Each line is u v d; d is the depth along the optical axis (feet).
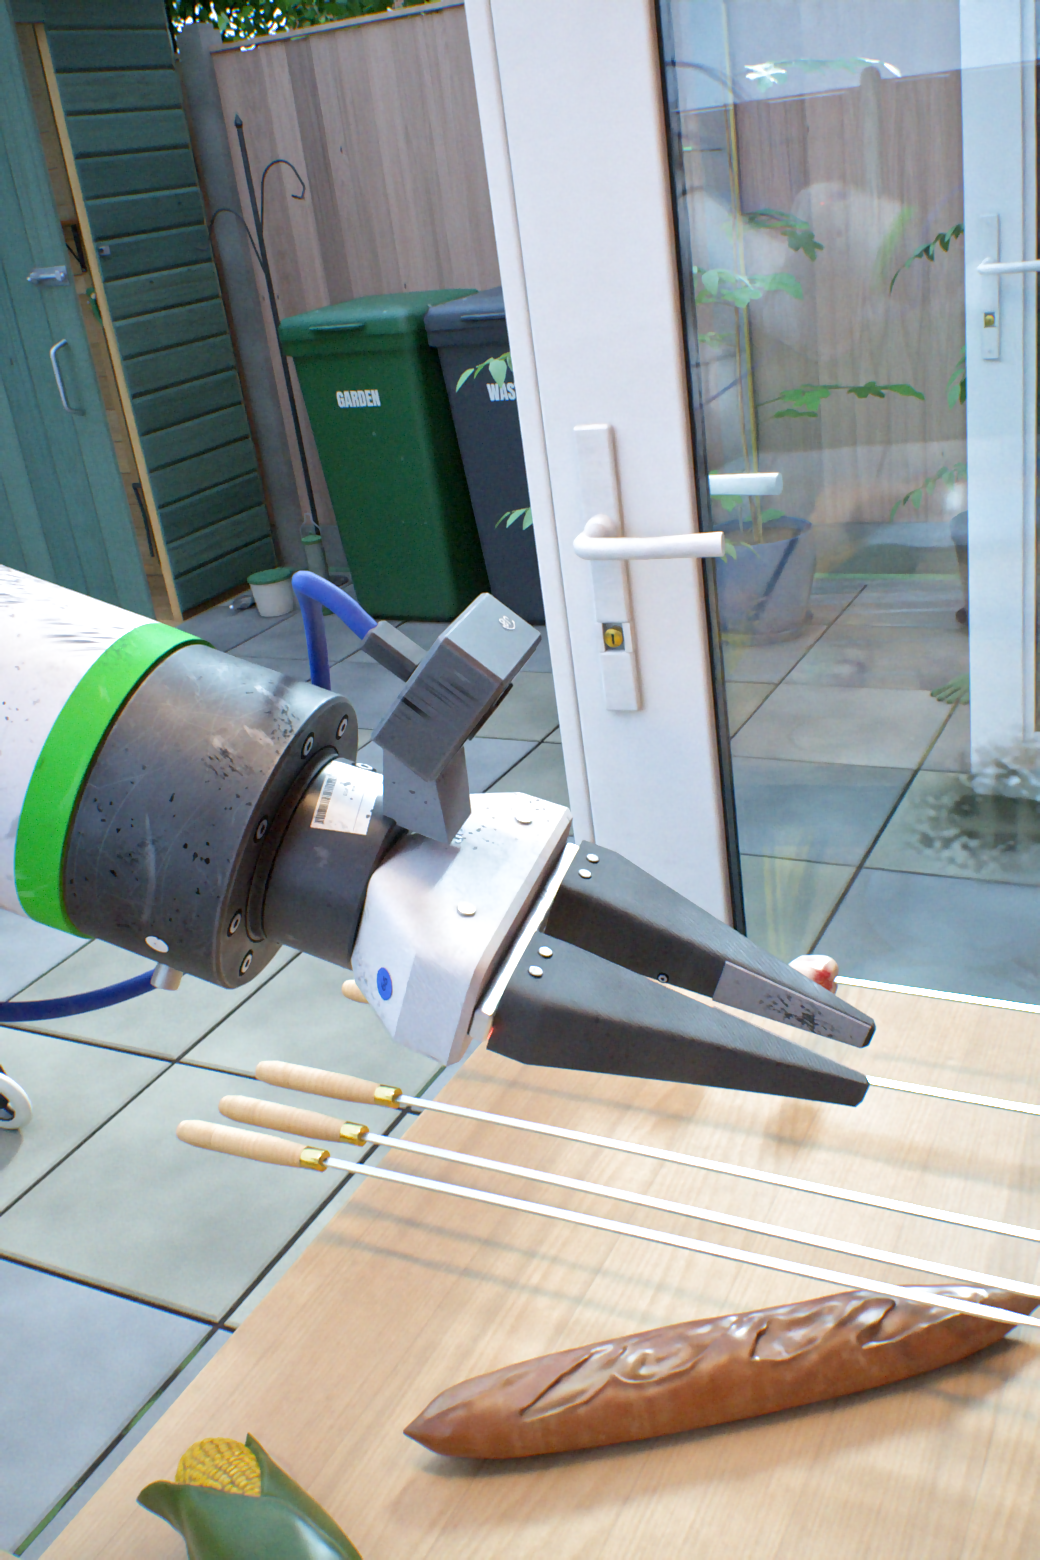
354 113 15.373
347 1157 7.045
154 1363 5.972
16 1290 6.484
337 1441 2.434
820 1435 2.321
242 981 1.526
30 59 16.358
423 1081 7.545
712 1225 2.792
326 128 15.582
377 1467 2.375
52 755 1.390
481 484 13.998
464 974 1.322
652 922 1.507
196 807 1.377
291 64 15.472
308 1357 2.615
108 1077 7.974
